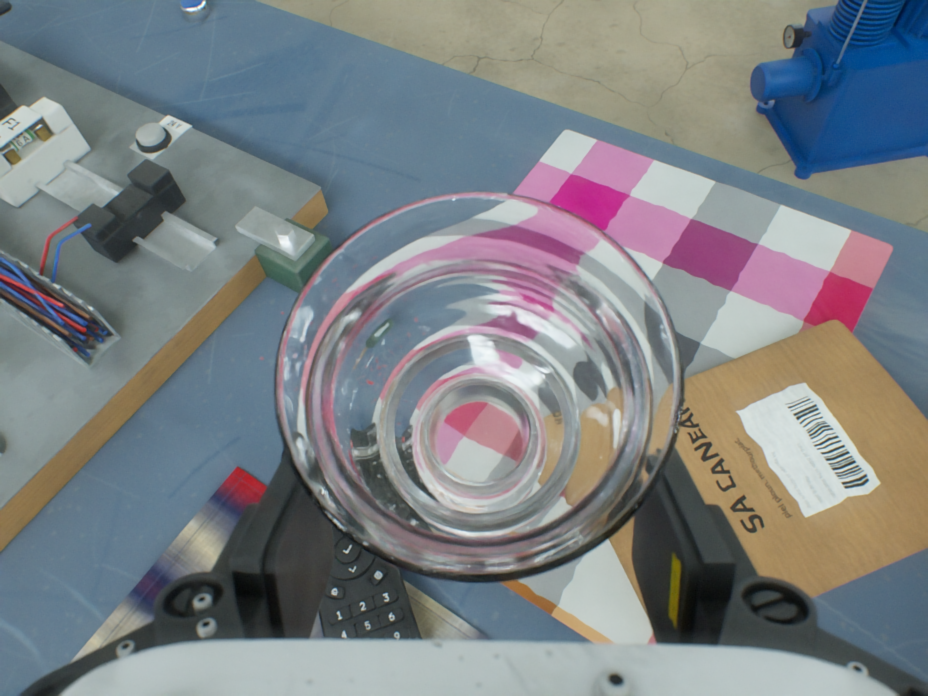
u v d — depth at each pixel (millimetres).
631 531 405
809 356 449
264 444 460
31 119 538
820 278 495
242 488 443
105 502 447
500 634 385
